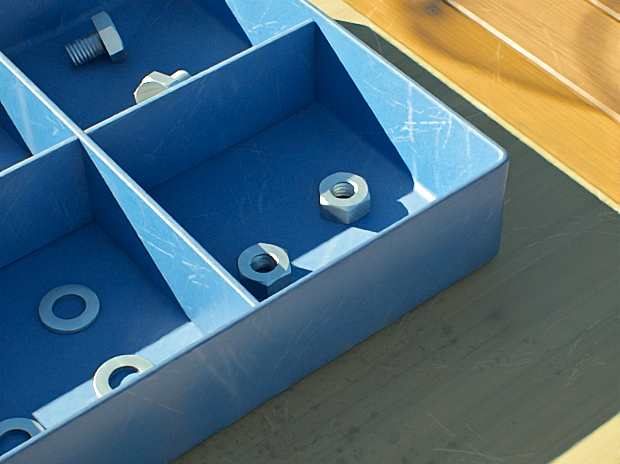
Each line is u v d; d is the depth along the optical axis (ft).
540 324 1.547
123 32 1.884
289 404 1.477
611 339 1.531
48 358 1.505
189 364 1.345
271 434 1.451
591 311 1.559
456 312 1.560
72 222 1.623
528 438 1.444
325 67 1.726
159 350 1.511
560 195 1.683
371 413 1.468
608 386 1.488
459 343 1.530
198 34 1.879
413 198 1.664
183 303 1.531
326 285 1.418
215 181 1.687
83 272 1.589
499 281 1.591
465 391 1.486
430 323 1.550
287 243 1.616
